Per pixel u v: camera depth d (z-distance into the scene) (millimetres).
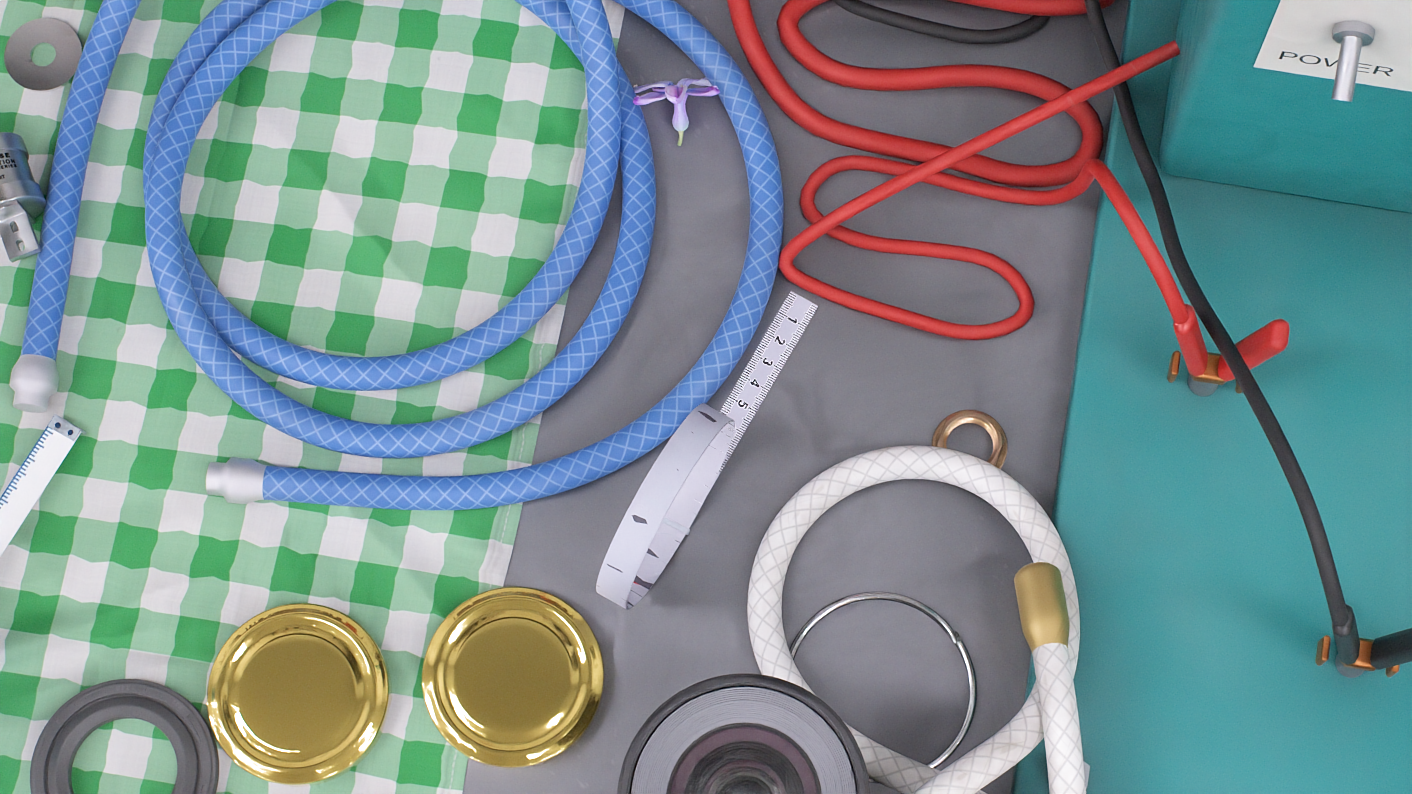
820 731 950
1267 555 1040
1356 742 1023
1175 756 1021
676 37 1101
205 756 1033
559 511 1065
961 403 1076
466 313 1084
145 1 1116
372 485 1052
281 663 1038
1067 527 1043
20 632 1050
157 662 1047
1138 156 1064
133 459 1068
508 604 1045
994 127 1105
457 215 1094
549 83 1108
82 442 1070
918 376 1079
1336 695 1027
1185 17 1047
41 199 1077
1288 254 1070
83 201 1095
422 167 1098
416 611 1054
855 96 1108
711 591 1057
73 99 1092
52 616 1052
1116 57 1086
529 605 1045
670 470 984
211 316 1069
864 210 1096
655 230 1093
